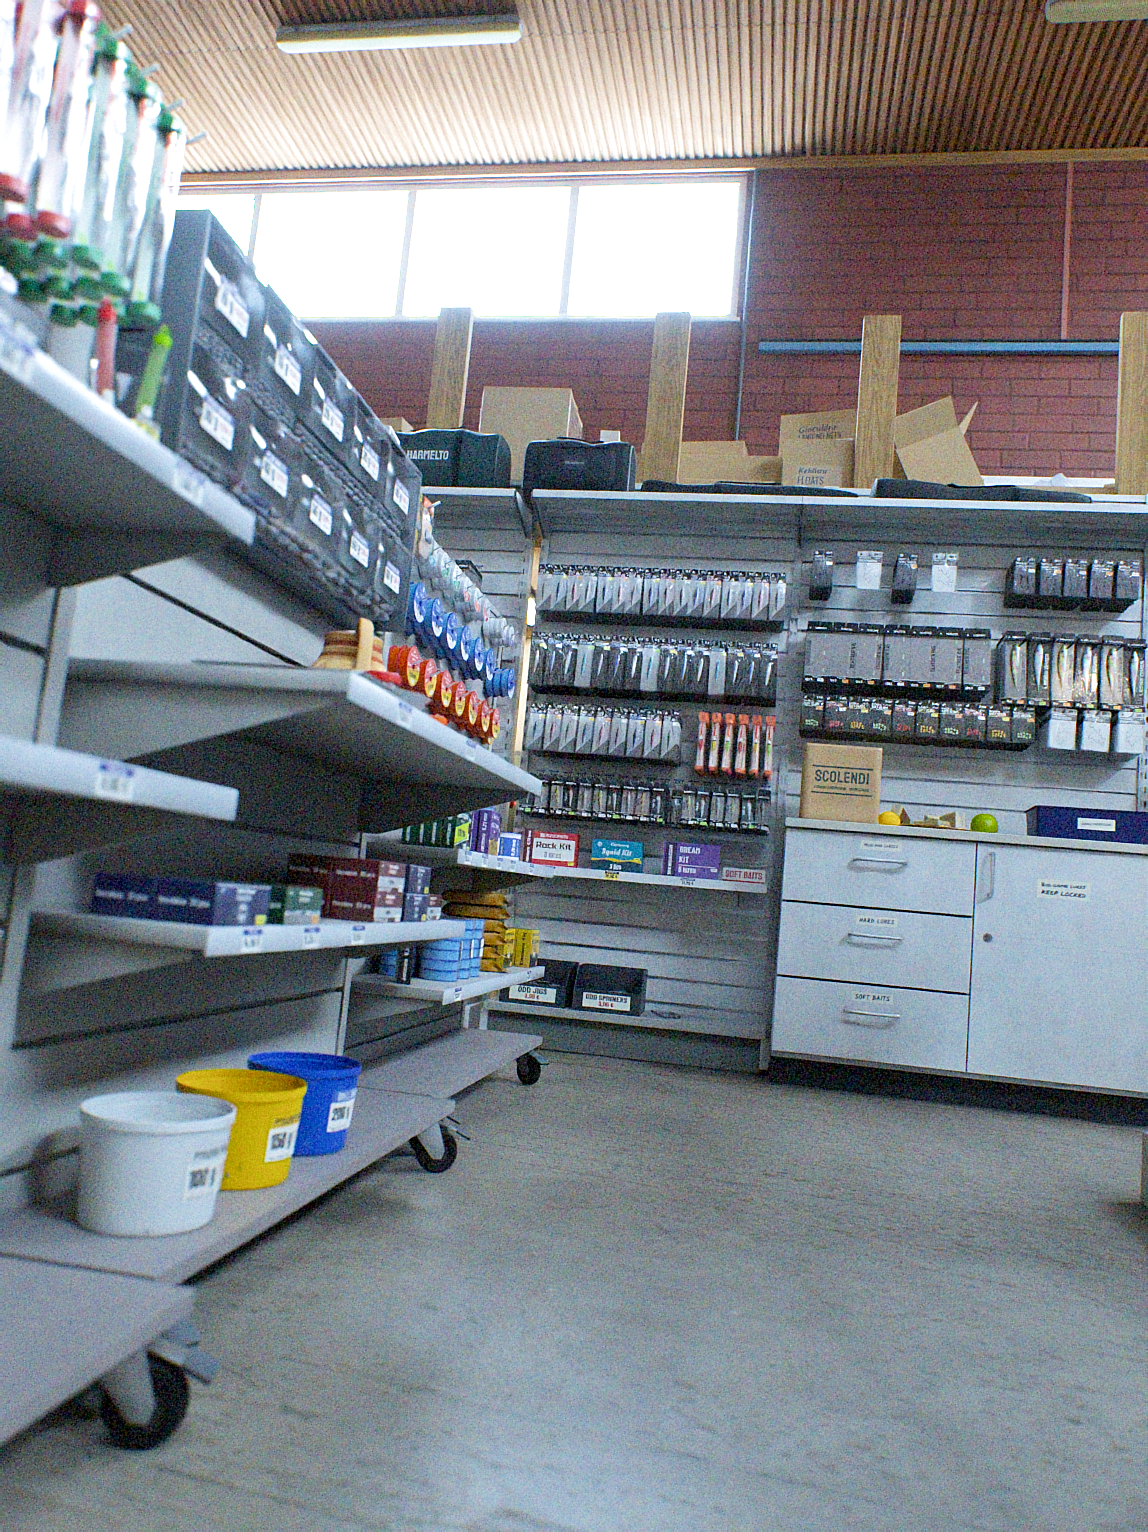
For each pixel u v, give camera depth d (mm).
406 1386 1217
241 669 1227
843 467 4435
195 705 1242
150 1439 1034
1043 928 3507
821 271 6281
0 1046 1151
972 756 4047
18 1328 970
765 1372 1341
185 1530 919
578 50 5748
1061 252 6066
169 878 1261
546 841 4092
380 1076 2360
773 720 4015
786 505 4059
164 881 1253
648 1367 1324
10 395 849
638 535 4372
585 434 6385
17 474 1029
